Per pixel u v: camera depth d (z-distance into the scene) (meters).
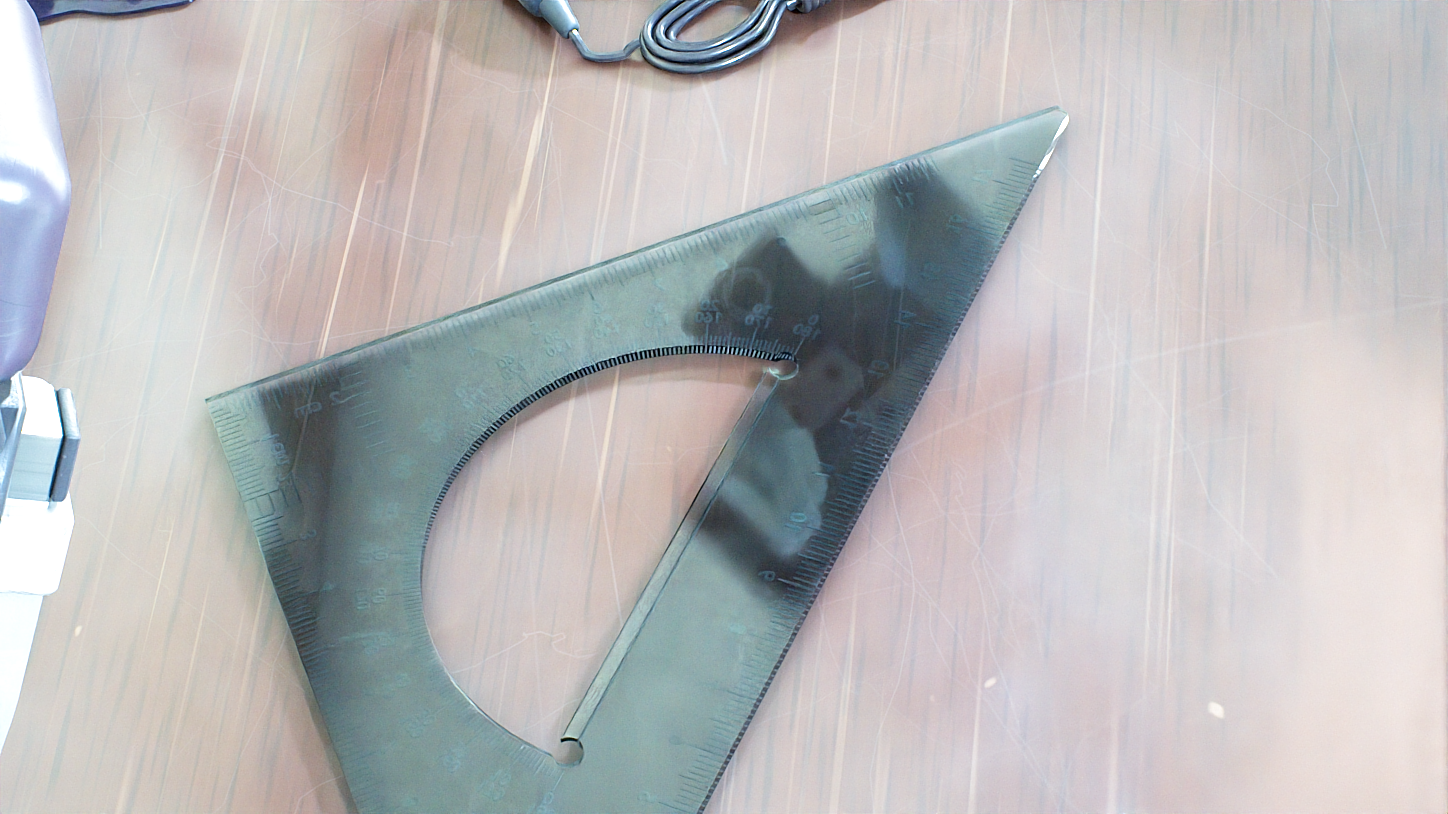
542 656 0.561
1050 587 0.560
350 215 0.615
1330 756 0.538
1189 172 0.604
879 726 0.548
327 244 0.612
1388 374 0.577
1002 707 0.548
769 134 0.617
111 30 0.645
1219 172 0.603
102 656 0.569
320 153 0.624
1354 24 0.619
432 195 0.616
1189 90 0.614
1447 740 0.538
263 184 0.621
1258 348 0.582
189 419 0.594
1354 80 0.612
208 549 0.579
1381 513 0.562
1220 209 0.599
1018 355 0.586
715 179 0.612
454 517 0.578
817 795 0.543
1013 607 0.558
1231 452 0.571
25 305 0.427
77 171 0.627
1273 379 0.578
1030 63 0.620
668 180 0.613
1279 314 0.585
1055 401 0.580
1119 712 0.546
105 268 0.614
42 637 0.572
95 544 0.581
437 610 0.568
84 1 0.648
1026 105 0.615
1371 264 0.589
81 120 0.633
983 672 0.552
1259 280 0.590
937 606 0.560
